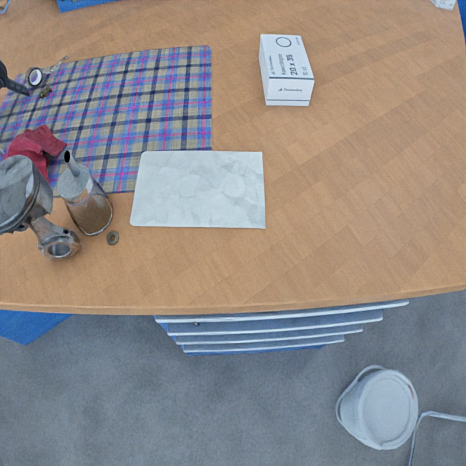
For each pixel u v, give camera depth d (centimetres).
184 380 118.8
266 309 44.8
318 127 56.0
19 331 110.8
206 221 47.6
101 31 71.3
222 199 49.3
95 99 59.6
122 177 51.2
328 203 49.2
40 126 53.9
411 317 127.7
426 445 103.9
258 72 62.4
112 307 42.4
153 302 42.7
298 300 42.8
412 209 48.9
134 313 44.7
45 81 63.4
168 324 67.6
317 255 45.5
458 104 61.4
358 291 43.1
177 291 43.3
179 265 44.9
